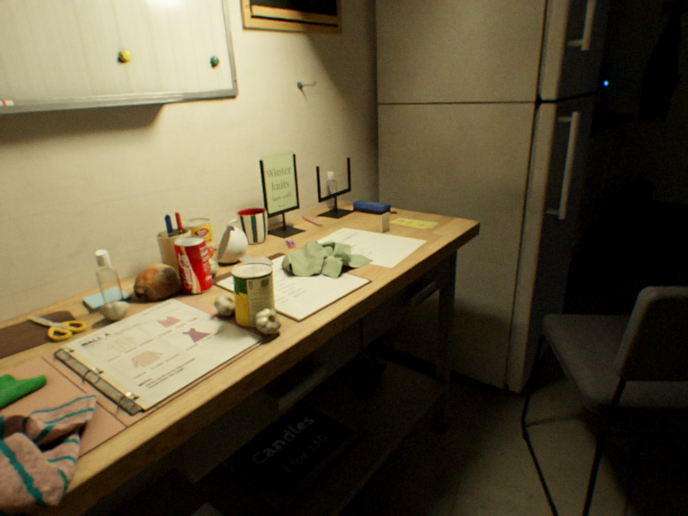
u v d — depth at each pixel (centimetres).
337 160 164.2
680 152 374.8
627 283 269.1
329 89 153.2
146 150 106.4
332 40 149.6
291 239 125.3
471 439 158.6
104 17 92.6
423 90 158.2
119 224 104.8
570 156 138.4
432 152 163.7
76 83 90.9
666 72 347.9
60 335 82.3
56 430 54.2
